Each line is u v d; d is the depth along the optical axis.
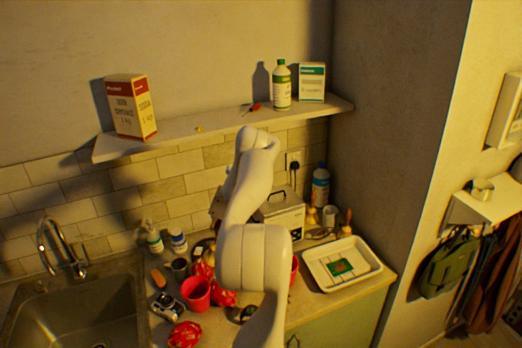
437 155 0.863
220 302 1.023
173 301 1.035
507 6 0.699
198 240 1.374
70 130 1.022
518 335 1.720
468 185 1.020
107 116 1.054
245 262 0.381
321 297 1.088
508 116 0.836
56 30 0.868
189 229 1.412
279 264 0.382
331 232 1.362
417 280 1.204
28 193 1.048
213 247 0.942
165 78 1.075
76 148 1.058
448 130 0.827
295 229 1.287
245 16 1.080
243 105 1.238
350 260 1.228
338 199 1.500
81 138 1.050
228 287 0.394
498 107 0.861
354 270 1.182
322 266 1.211
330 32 1.235
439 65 0.786
